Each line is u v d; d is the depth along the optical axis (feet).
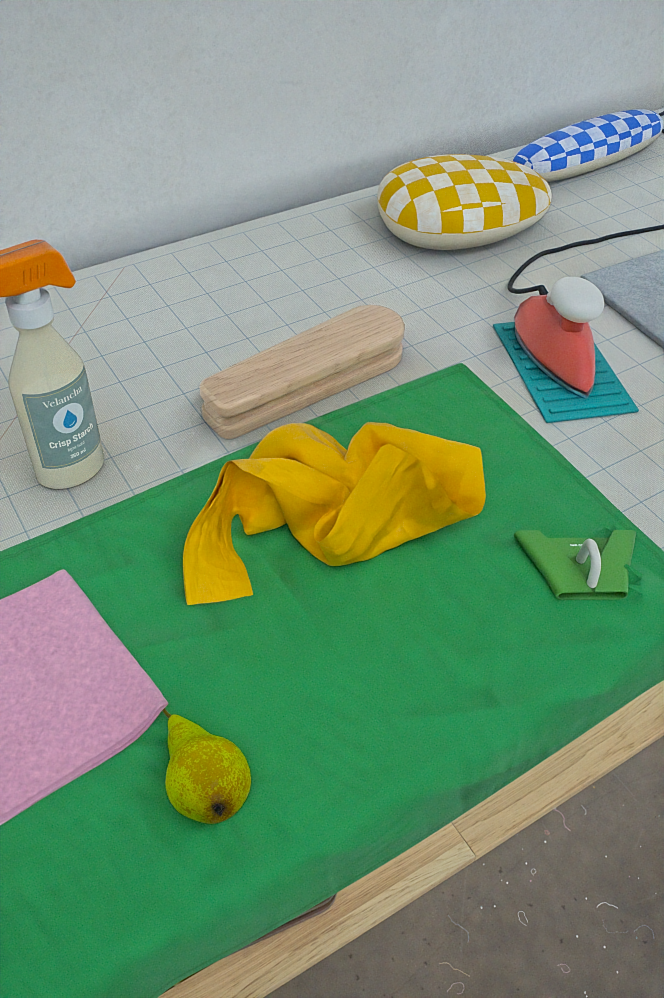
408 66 3.899
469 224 3.522
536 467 2.828
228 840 1.984
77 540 2.574
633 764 5.317
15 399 2.461
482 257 3.679
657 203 4.045
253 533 2.579
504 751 2.213
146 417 2.948
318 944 3.755
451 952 4.564
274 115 3.704
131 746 2.135
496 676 2.297
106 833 1.987
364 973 4.484
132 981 1.863
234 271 3.557
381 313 3.140
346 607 2.436
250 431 2.909
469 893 4.774
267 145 3.780
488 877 4.836
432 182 3.540
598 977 4.491
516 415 3.000
